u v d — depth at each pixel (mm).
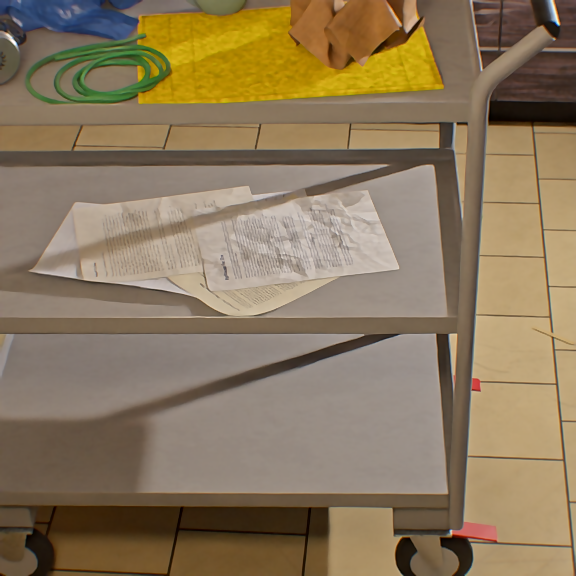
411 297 2051
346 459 2268
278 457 2277
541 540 2417
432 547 2272
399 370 2440
